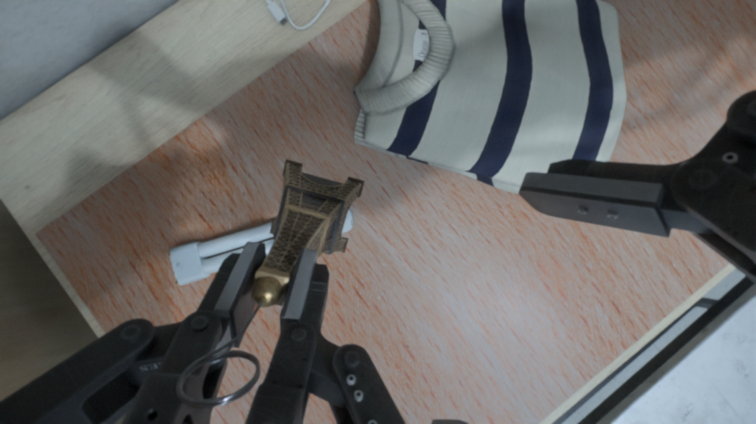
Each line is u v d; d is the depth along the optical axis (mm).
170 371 107
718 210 81
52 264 441
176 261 420
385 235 453
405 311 446
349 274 448
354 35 472
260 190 453
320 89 465
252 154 456
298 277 143
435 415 438
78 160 451
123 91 460
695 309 1285
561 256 457
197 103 461
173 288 440
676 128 475
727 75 482
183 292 440
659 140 473
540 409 442
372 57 470
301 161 457
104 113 457
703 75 481
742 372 455
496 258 455
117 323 435
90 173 451
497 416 440
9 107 452
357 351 121
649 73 479
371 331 443
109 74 461
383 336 443
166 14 469
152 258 442
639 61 480
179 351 112
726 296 494
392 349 442
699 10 488
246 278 139
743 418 450
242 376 435
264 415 97
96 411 114
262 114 460
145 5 453
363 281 448
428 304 448
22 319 440
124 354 109
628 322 453
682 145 473
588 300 454
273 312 442
